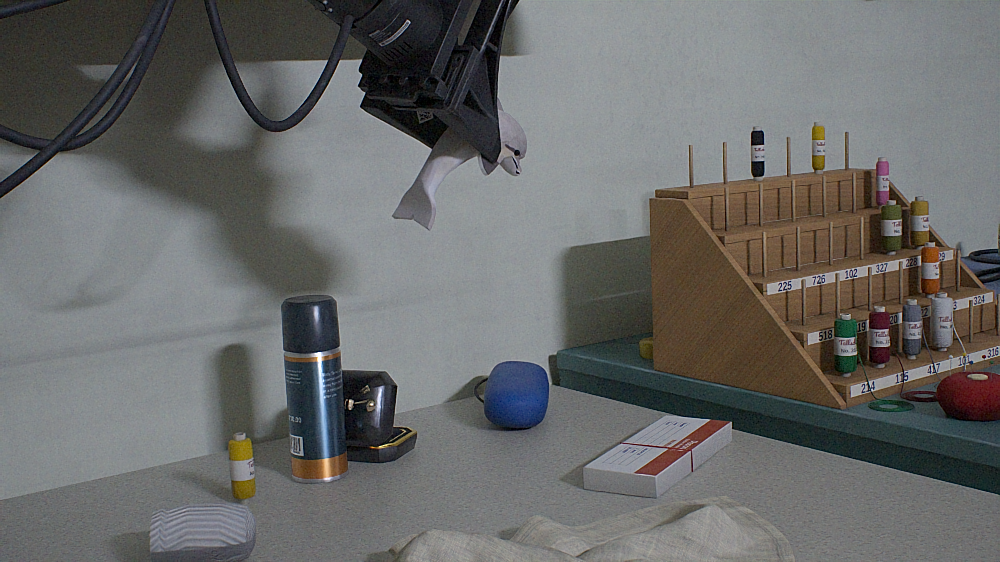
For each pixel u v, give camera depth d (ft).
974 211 6.140
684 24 4.850
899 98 5.701
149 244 3.644
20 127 3.397
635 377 4.220
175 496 3.360
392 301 4.163
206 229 3.746
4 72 3.359
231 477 3.257
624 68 4.685
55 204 3.472
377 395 3.527
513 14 4.354
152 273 3.657
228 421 3.846
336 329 3.410
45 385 3.501
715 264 3.880
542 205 4.509
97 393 3.592
